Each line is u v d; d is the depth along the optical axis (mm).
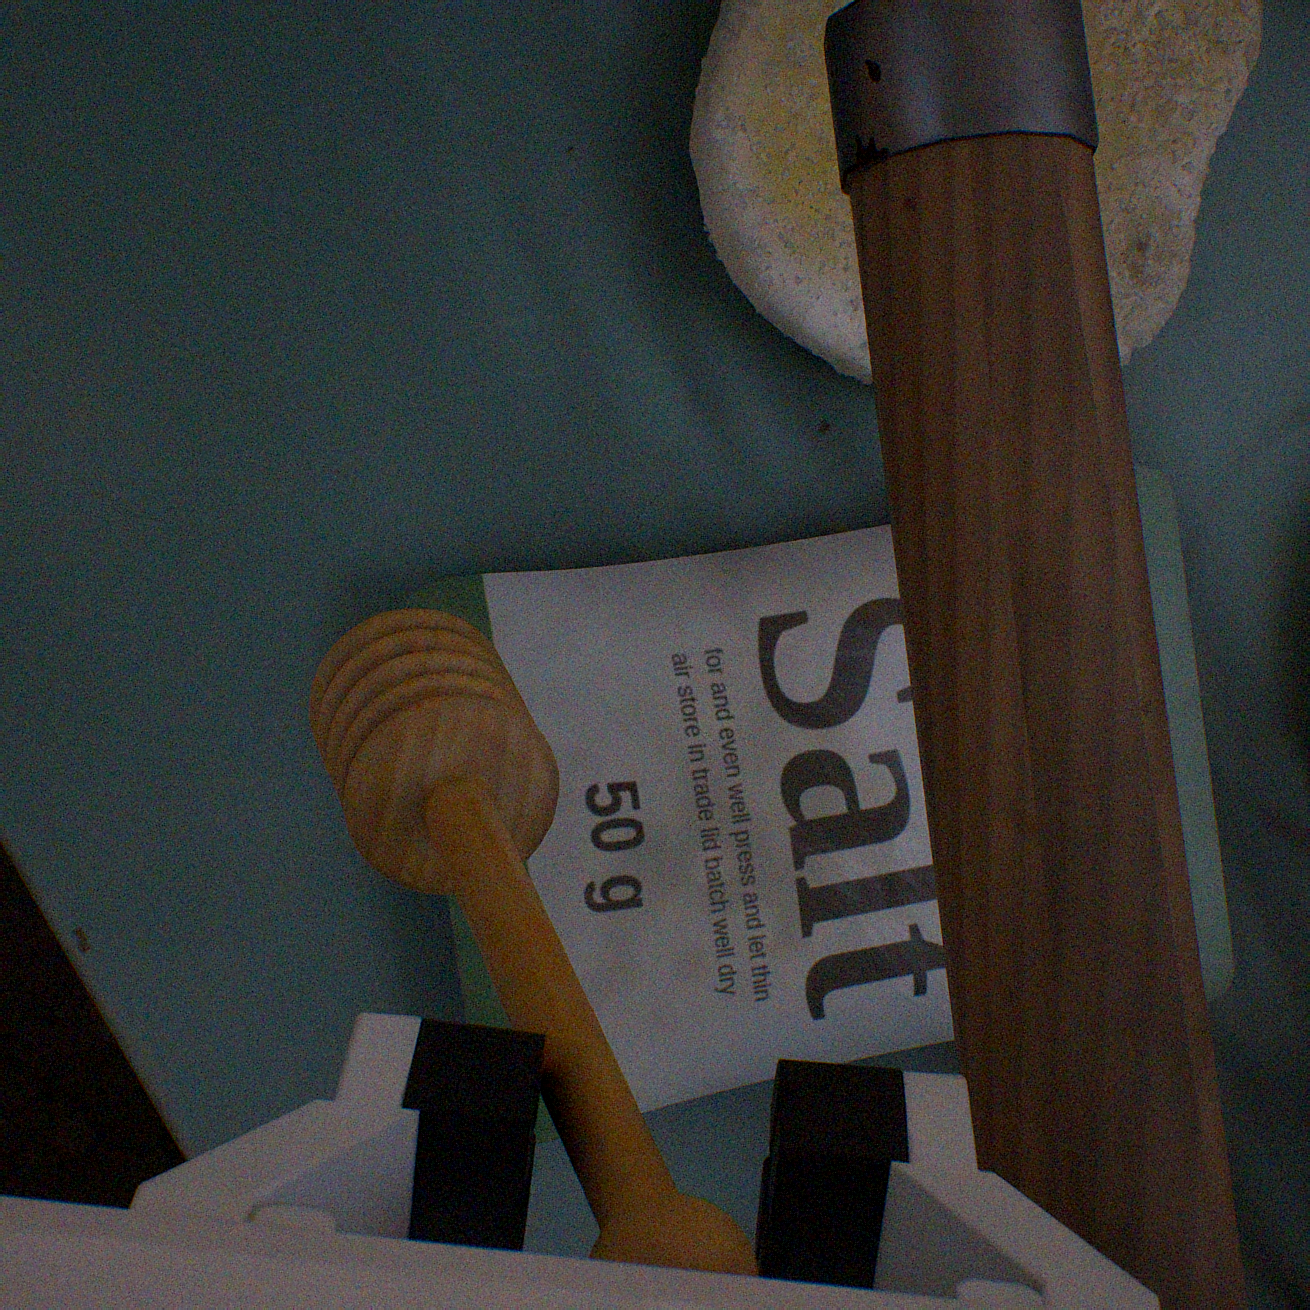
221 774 366
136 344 360
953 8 288
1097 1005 277
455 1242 225
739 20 366
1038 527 283
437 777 284
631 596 367
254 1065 369
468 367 371
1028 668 281
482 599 364
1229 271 397
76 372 358
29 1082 1107
